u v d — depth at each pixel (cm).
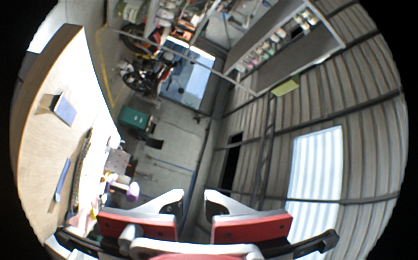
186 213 486.2
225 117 611.7
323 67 251.1
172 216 7.4
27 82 6.7
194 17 513.1
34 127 8.5
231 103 607.5
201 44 664.4
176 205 11.5
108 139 43.3
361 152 147.7
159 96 537.0
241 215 7.7
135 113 428.4
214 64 661.5
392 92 94.6
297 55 132.9
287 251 6.4
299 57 129.5
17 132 5.8
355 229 111.8
